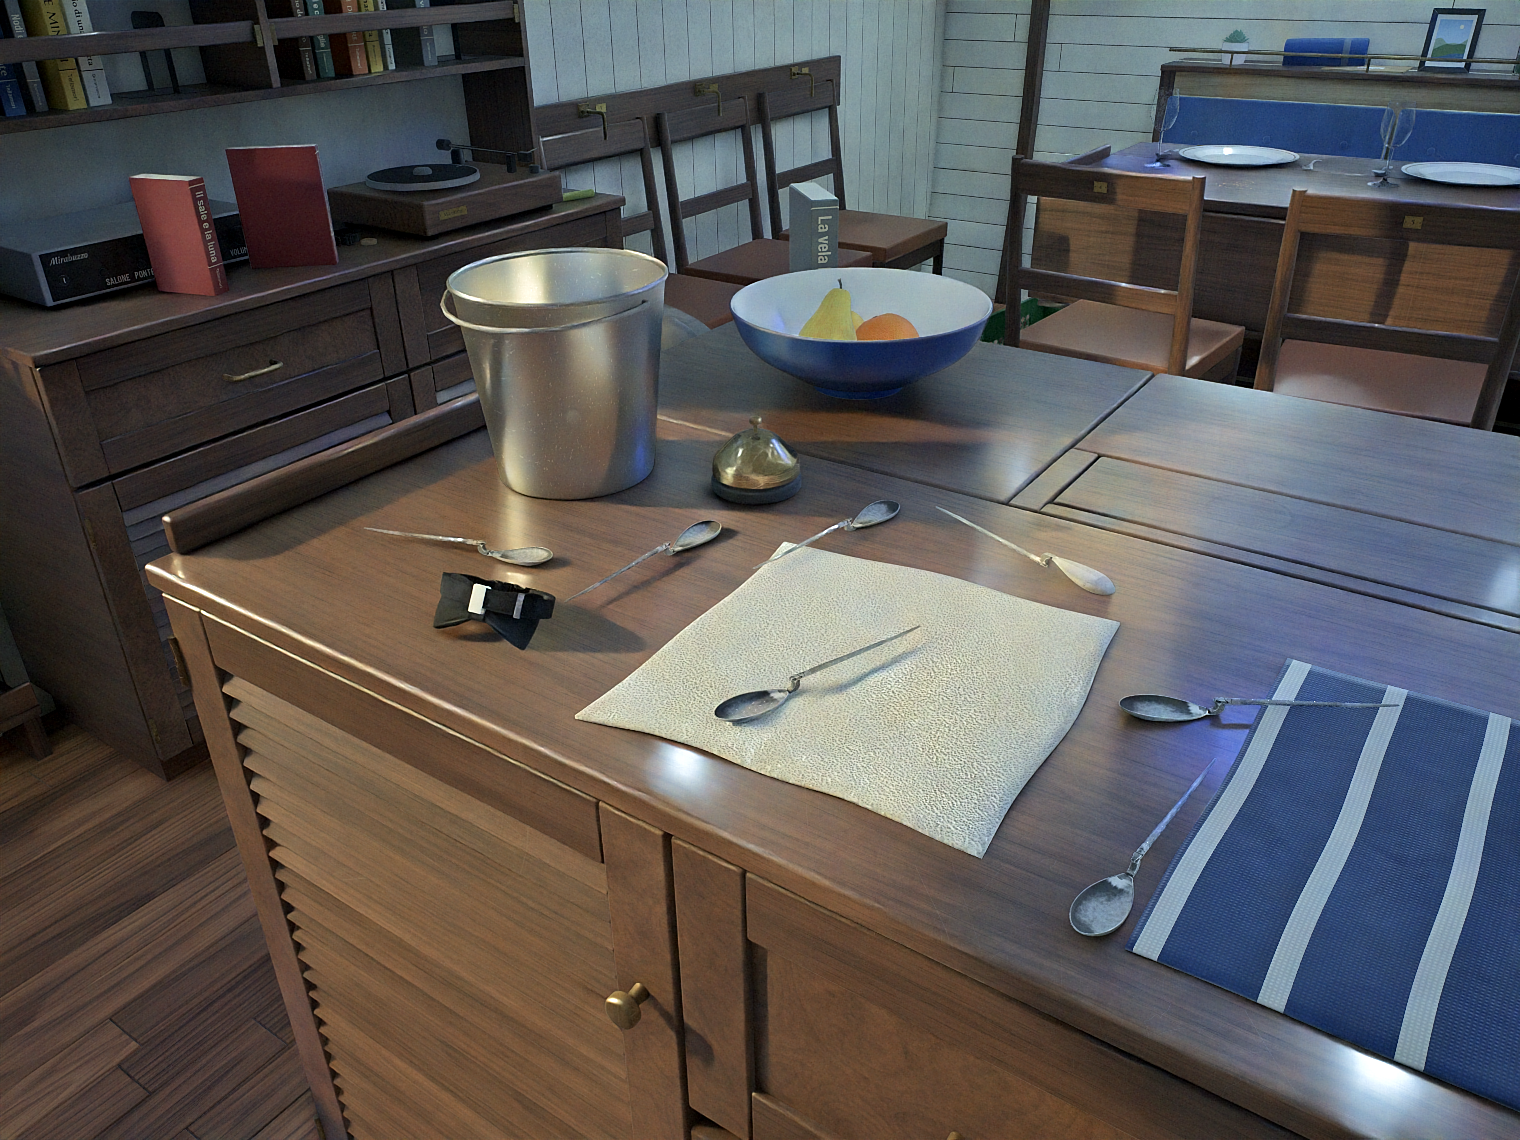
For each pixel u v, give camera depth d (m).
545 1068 0.942
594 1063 0.902
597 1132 0.942
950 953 0.605
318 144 2.466
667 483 1.104
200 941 1.785
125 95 2.059
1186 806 0.689
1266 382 2.409
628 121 3.164
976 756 0.729
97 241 1.893
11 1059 1.602
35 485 1.869
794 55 3.793
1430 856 0.646
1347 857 0.646
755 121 3.674
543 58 2.929
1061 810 0.688
